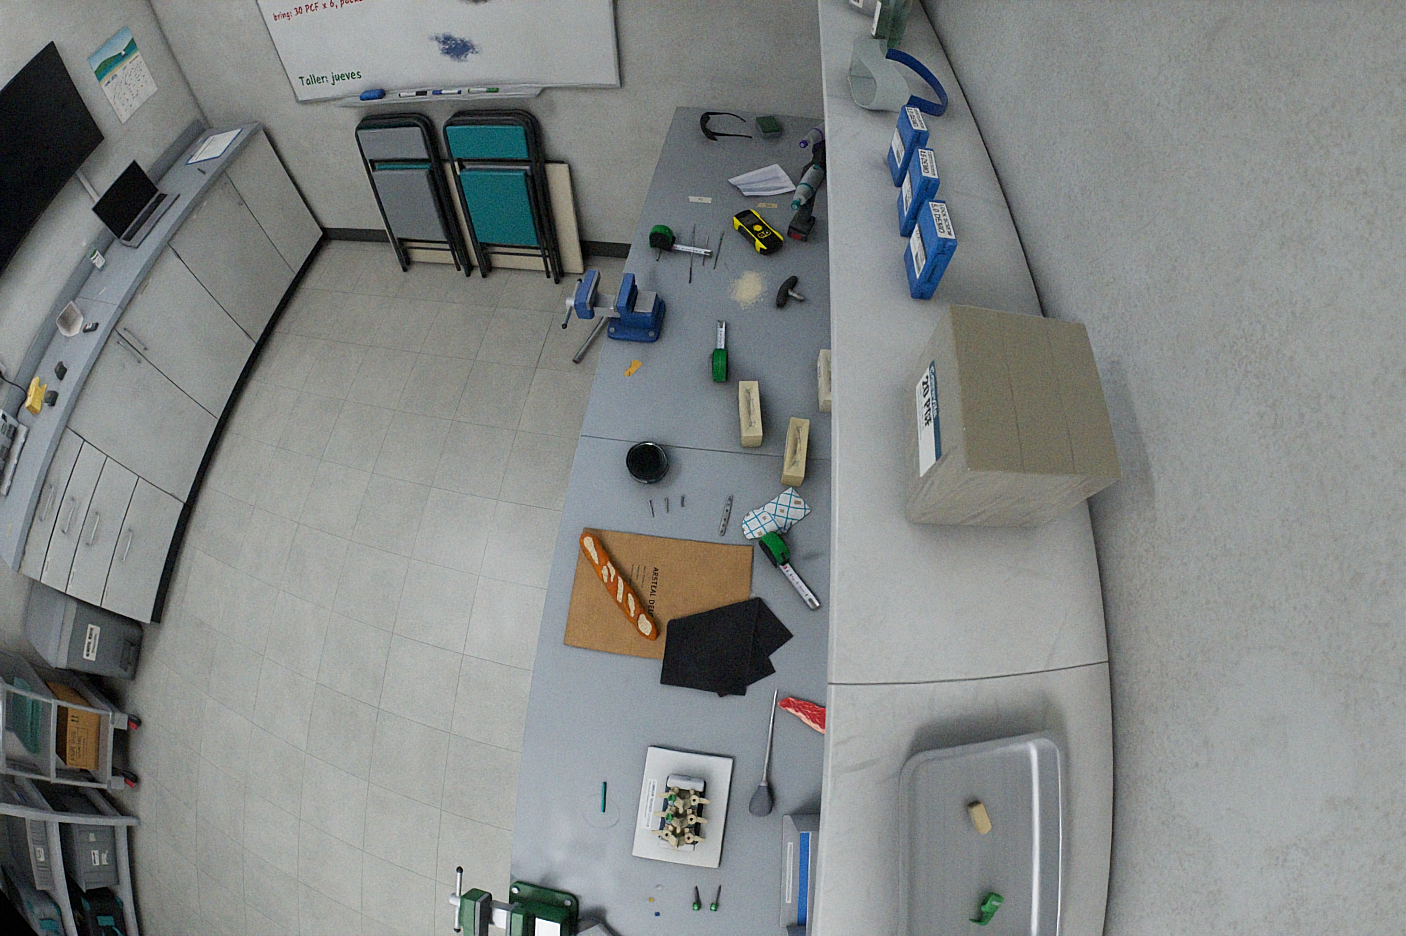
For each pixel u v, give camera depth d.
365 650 1.461
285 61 1.630
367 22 1.553
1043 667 0.338
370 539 1.713
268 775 1.045
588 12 1.605
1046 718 0.313
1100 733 0.302
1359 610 0.143
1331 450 0.191
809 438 1.161
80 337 1.046
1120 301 0.419
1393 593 0.125
